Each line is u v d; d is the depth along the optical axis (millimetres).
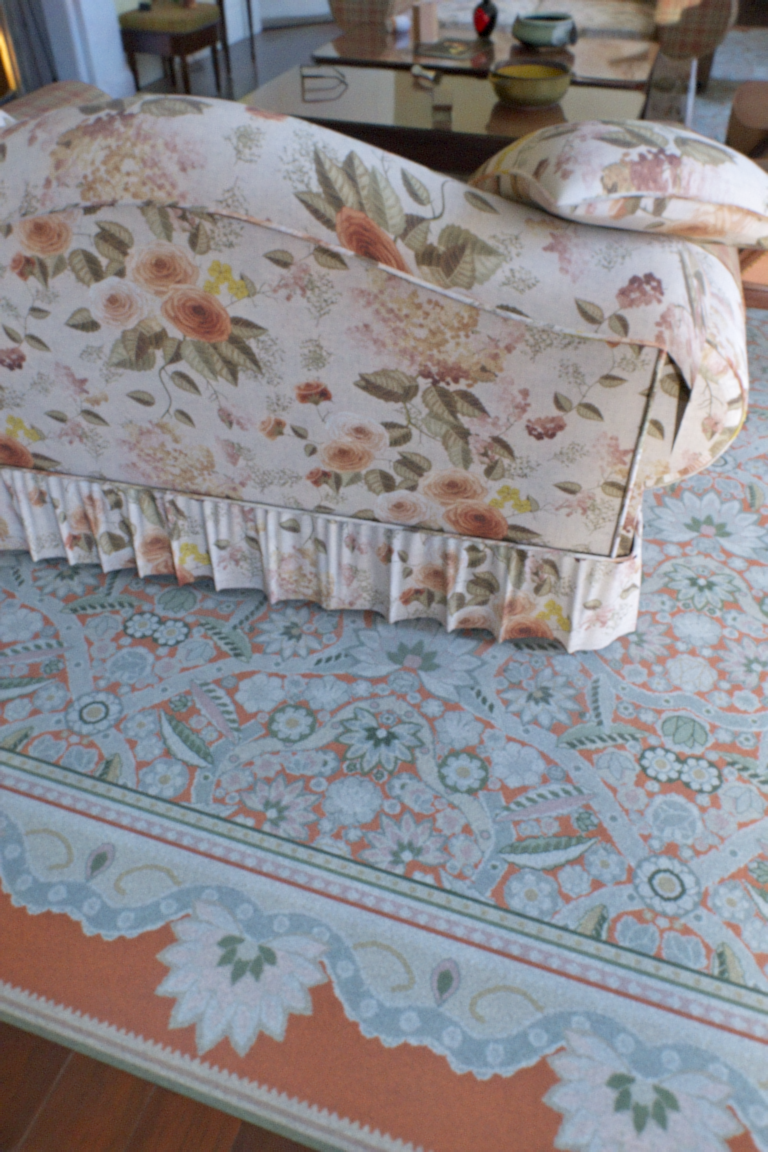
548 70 2707
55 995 1142
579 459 1320
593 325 1156
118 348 1376
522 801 1358
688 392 1231
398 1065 1080
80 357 1407
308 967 1169
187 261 1241
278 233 1180
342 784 1381
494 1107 1046
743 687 1528
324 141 1144
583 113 2604
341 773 1396
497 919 1218
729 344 1220
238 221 1182
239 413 1411
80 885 1255
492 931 1205
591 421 1267
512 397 1268
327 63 3120
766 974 1162
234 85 4505
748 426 2140
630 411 1240
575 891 1249
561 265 1134
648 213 1076
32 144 1202
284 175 1133
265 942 1194
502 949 1187
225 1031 1109
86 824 1328
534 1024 1116
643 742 1441
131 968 1168
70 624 1640
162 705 1497
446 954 1182
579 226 1155
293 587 1649
